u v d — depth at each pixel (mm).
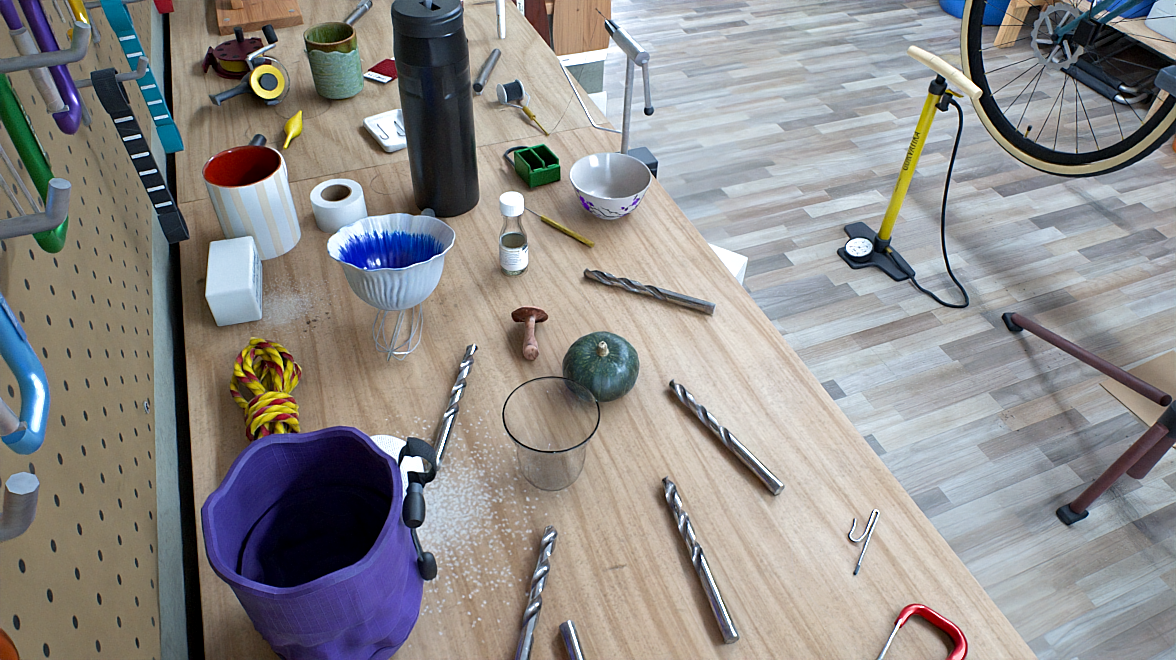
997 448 1855
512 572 626
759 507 676
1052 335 1969
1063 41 1869
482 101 1157
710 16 3564
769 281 2262
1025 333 2140
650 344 811
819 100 3035
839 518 670
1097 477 1802
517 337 813
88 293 492
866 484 695
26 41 381
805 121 2916
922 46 3416
